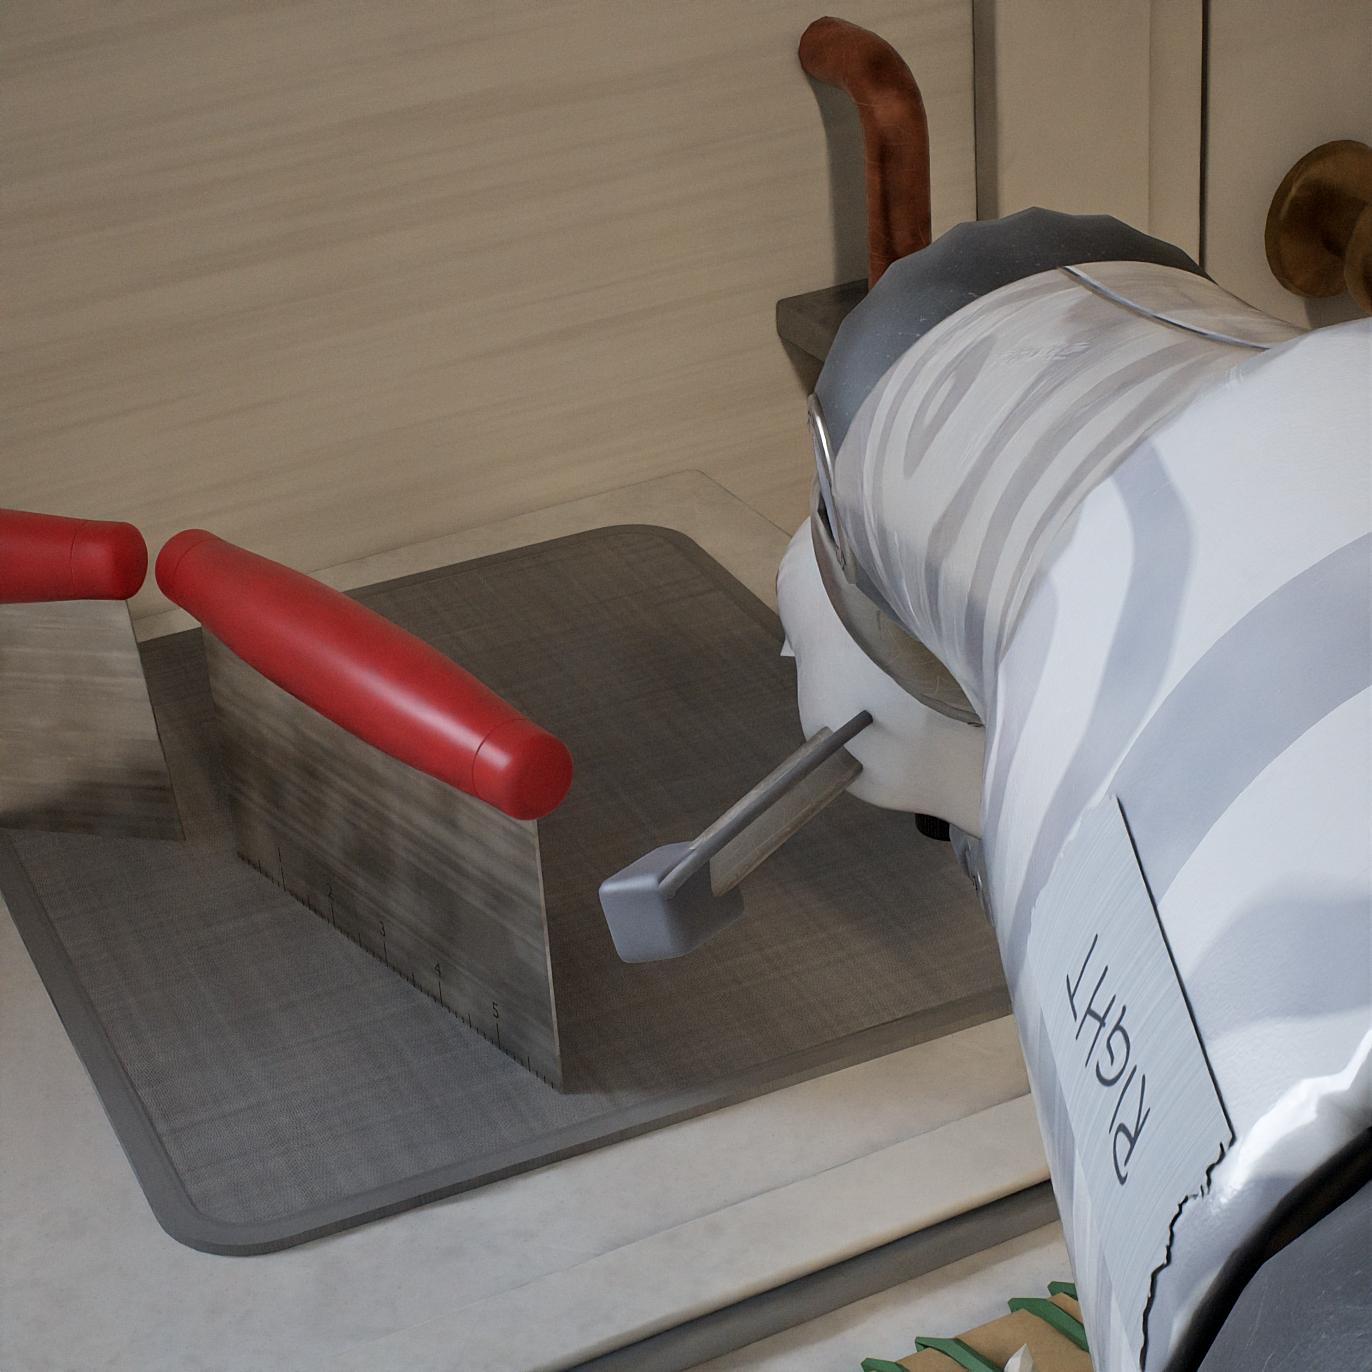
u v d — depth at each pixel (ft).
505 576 3.179
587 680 2.957
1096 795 0.718
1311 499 0.725
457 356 3.241
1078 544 0.791
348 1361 2.030
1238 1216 0.583
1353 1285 0.508
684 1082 2.347
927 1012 2.410
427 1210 2.241
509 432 3.310
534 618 3.086
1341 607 0.684
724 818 1.954
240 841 2.677
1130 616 0.745
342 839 2.501
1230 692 0.688
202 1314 2.149
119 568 2.531
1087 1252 0.662
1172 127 3.527
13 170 2.922
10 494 3.059
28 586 2.554
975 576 1.042
